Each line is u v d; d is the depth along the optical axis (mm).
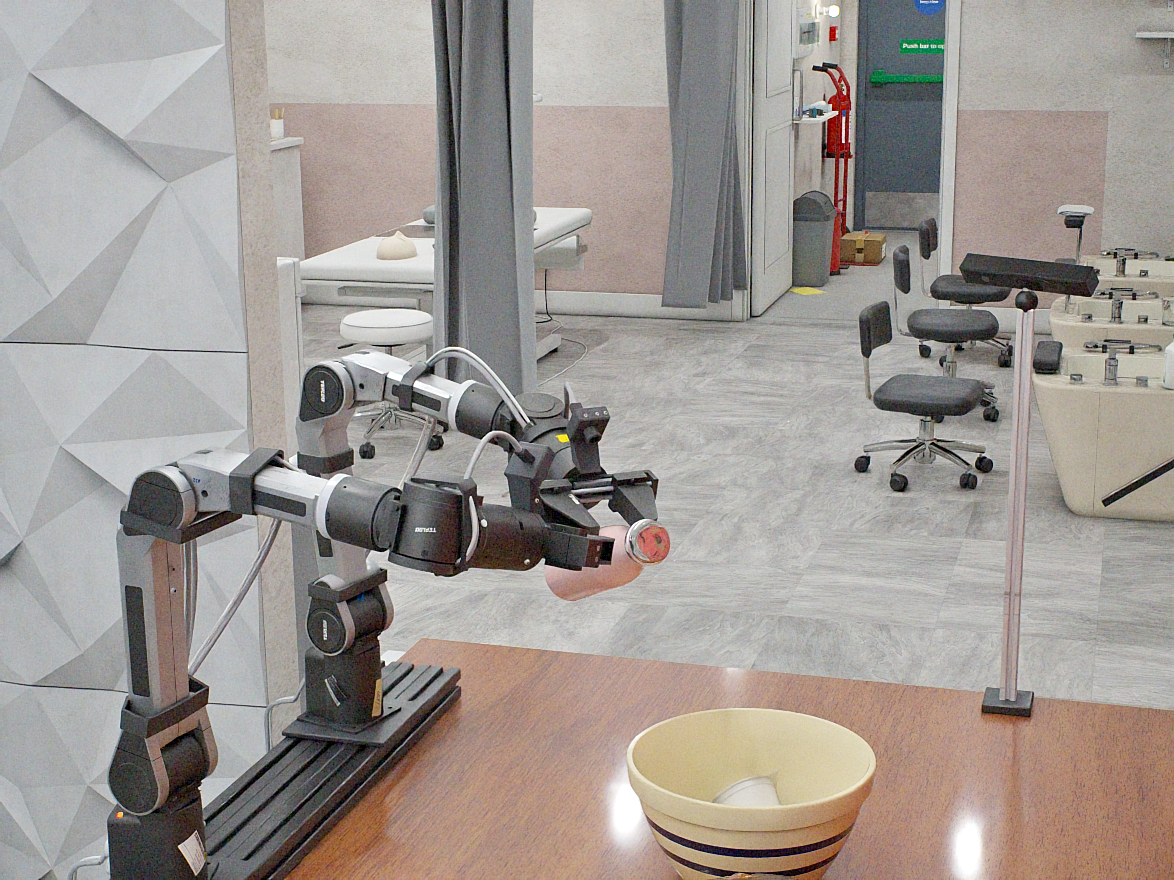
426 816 2079
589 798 2119
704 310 9376
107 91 2596
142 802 1761
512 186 6543
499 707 2383
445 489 1615
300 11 9603
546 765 2208
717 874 1844
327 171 9772
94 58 2595
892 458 6726
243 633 2759
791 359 8437
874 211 12455
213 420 2685
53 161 2652
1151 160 8637
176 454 2716
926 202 12347
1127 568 5477
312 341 8962
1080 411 5920
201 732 1814
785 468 6607
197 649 2788
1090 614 5094
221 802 2025
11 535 2805
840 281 10508
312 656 2214
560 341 8692
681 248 8794
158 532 1676
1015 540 2311
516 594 5306
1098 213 8757
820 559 5590
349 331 6811
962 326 7168
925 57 12129
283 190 9319
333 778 2099
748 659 4789
